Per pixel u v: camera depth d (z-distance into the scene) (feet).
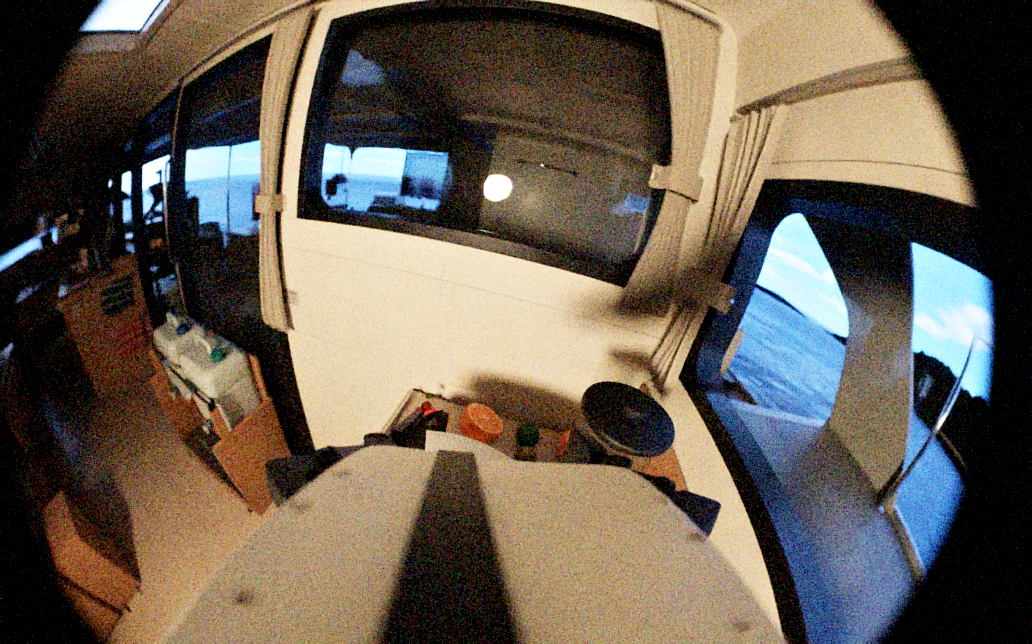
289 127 1.706
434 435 1.222
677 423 1.444
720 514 0.809
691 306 1.450
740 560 0.563
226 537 2.311
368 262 2.090
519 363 2.186
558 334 2.026
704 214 1.460
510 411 2.399
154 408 3.345
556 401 2.266
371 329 2.343
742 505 0.712
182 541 1.768
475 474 0.219
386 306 2.218
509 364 2.207
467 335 2.176
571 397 2.223
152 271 4.911
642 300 1.683
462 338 2.196
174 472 2.615
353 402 2.798
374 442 0.338
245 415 2.828
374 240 2.005
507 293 1.978
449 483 0.189
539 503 0.180
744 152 0.921
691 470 1.151
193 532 2.021
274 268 2.131
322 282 2.257
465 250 1.911
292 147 1.782
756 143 0.819
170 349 2.304
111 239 2.886
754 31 0.579
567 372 2.137
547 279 1.881
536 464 0.278
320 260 2.171
